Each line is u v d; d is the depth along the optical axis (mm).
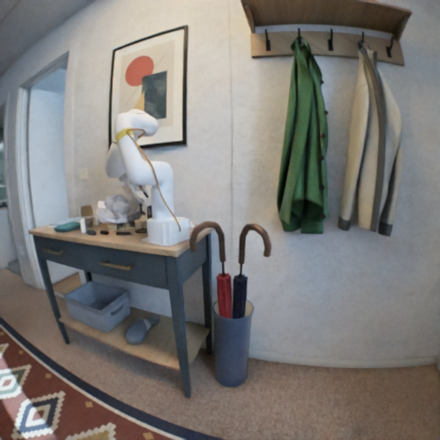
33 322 1334
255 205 982
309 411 780
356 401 770
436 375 717
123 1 903
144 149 1092
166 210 752
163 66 940
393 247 816
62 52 1111
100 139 1169
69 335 1275
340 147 807
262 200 967
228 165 978
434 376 718
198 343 1034
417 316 823
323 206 731
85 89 1129
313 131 699
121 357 1149
